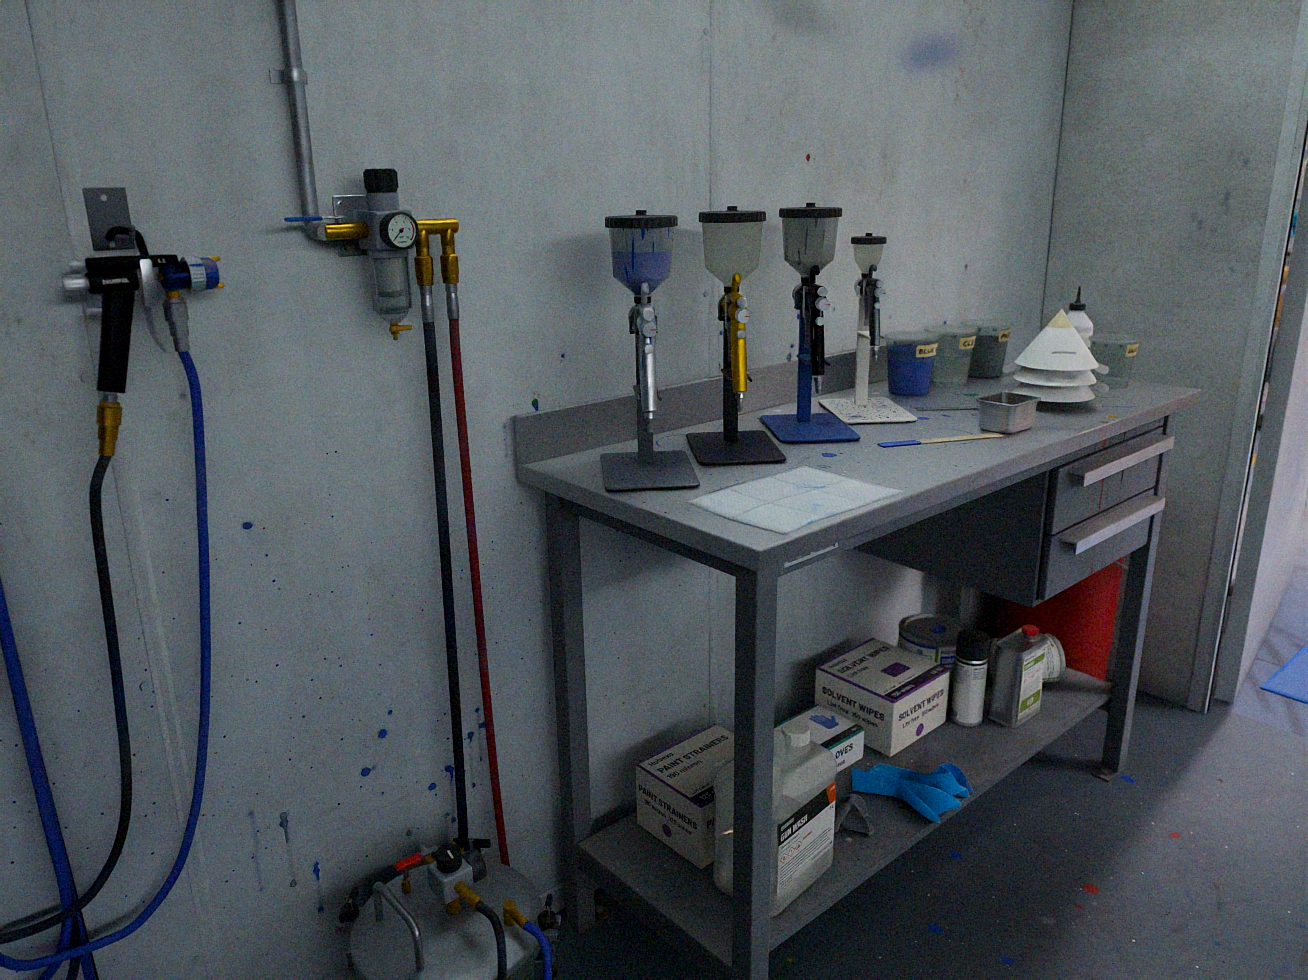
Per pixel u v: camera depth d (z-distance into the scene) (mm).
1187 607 2468
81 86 1087
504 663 1655
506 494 1583
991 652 2275
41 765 1172
